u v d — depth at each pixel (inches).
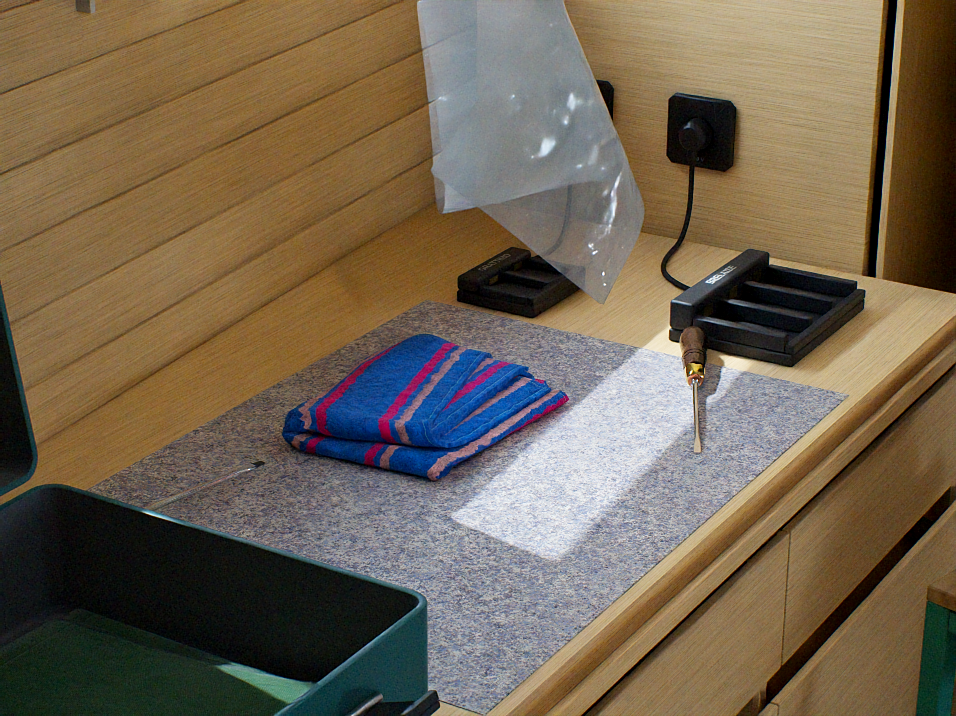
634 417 81.43
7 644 63.66
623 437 79.74
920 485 89.80
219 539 62.52
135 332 83.56
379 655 56.95
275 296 92.96
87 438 79.49
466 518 73.49
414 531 72.57
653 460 77.89
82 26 77.51
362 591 60.22
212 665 62.60
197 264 86.83
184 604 64.19
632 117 100.64
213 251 87.78
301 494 75.15
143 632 64.67
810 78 95.24
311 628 61.74
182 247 85.61
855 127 94.88
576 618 67.12
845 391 83.94
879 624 88.82
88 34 77.92
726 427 80.62
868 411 81.15
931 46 95.99
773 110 96.70
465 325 90.12
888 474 85.75
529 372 85.45
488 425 78.85
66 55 76.63
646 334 89.38
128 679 62.06
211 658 63.26
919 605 93.29
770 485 74.48
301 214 93.83
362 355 87.00
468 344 88.16
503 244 99.71
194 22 83.70
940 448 91.20
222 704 60.71
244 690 61.18
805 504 80.82
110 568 65.39
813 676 82.82
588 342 88.43
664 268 96.07
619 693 66.98
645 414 81.69
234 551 62.36
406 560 70.63
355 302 92.64
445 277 95.58
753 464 77.62
